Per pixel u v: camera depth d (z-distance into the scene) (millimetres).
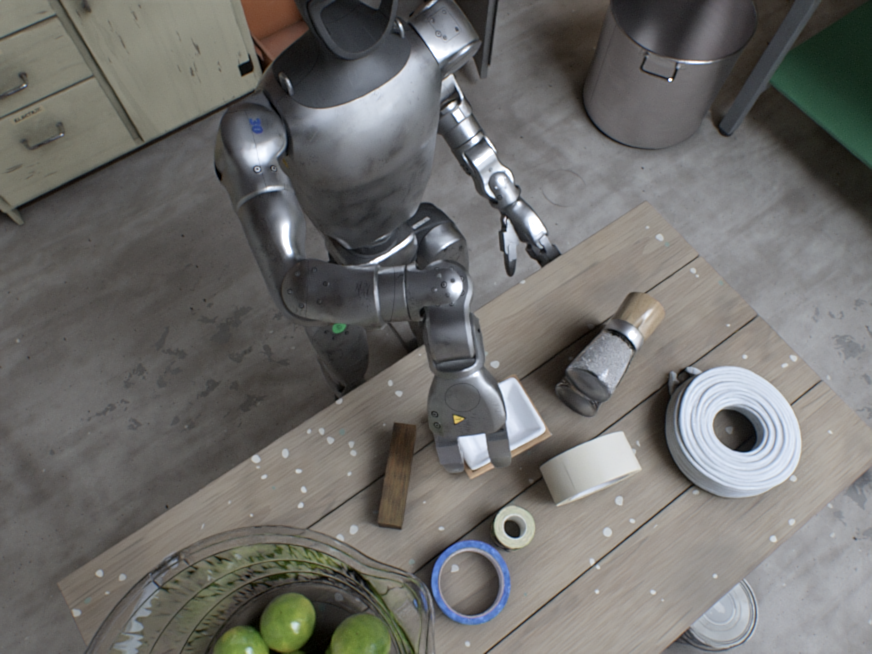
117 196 1980
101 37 1596
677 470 884
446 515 854
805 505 869
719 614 1382
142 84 1765
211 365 1772
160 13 1639
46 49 1539
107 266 1885
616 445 785
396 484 829
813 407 923
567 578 827
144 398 1732
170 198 1981
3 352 1774
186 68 1809
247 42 1887
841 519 1646
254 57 1943
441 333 646
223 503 854
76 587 810
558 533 848
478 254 1927
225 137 675
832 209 2016
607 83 1951
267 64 1994
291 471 872
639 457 890
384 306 658
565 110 2148
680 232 1972
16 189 1784
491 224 1969
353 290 655
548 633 801
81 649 1495
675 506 865
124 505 1623
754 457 836
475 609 810
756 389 870
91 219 1946
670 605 817
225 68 1887
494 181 1038
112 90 1747
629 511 861
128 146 1896
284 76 691
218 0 1706
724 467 829
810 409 922
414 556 833
